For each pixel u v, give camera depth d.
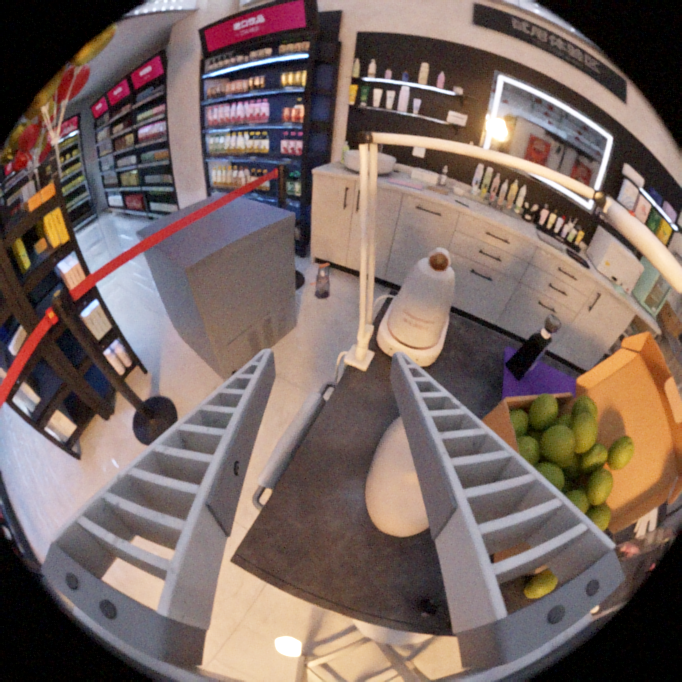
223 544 0.051
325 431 0.476
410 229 1.687
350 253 2.033
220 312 1.142
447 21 0.719
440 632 0.220
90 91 1.322
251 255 1.128
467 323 0.702
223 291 1.096
